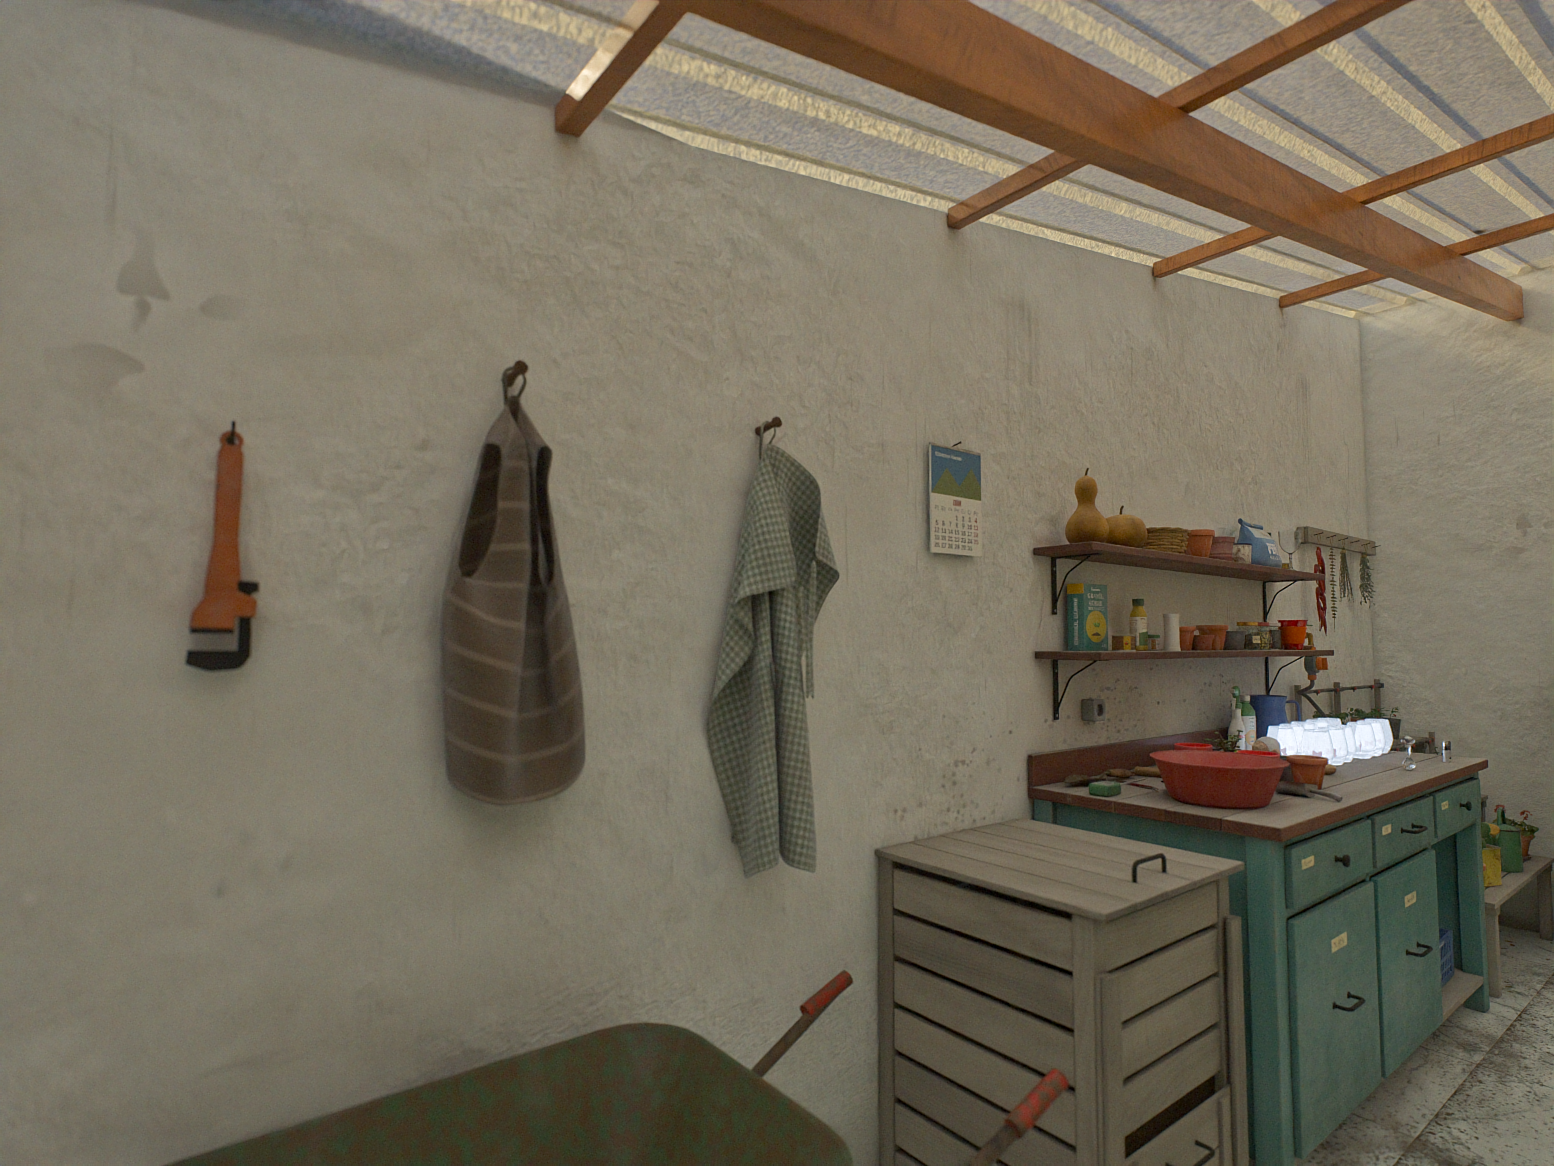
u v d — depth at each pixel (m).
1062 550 2.295
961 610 2.170
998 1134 1.279
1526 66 1.849
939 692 2.100
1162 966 1.647
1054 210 2.313
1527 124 2.107
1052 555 2.378
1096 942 1.496
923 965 1.810
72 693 1.065
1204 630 2.807
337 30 1.259
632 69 1.354
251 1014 1.168
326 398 1.263
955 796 2.118
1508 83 1.894
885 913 1.902
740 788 1.674
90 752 1.074
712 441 1.703
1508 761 3.693
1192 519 2.994
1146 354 2.841
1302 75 1.744
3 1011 1.012
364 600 1.283
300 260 1.250
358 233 1.303
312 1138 1.162
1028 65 1.368
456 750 1.289
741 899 1.694
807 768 1.639
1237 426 3.265
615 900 1.522
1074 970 1.517
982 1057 1.677
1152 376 2.860
